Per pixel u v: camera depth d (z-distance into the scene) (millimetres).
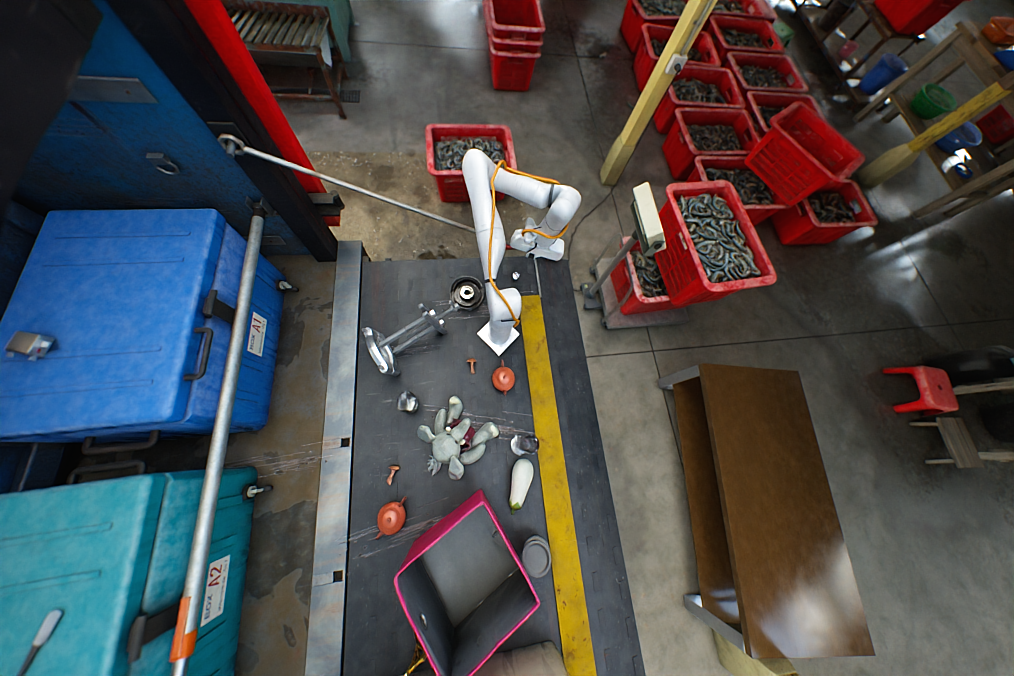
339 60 2539
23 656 576
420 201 2355
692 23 1644
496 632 798
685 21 1659
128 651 621
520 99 2850
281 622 927
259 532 990
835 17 3610
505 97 2834
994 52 2532
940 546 1996
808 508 1527
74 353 744
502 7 2715
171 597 715
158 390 742
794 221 2535
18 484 850
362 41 2840
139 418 720
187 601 679
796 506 1523
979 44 2559
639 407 2047
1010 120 3588
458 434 1001
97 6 575
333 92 2337
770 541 1456
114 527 651
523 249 1141
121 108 732
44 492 657
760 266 1612
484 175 956
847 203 2596
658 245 1396
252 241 971
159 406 732
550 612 1017
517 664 901
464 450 1022
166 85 700
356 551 1005
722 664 1629
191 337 804
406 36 2934
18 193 899
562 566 1057
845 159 2241
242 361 978
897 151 2803
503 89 2845
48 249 815
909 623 1826
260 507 1011
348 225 2214
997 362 2113
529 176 976
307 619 936
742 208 1681
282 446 1075
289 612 936
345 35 2606
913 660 1766
